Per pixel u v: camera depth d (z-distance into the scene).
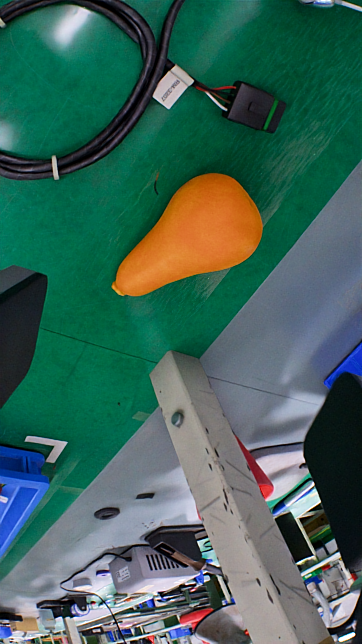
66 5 0.157
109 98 0.211
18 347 0.064
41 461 0.411
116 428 0.433
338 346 0.473
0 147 0.207
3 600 0.942
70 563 0.743
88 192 0.251
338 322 0.440
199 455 0.301
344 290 0.406
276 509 0.831
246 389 0.464
